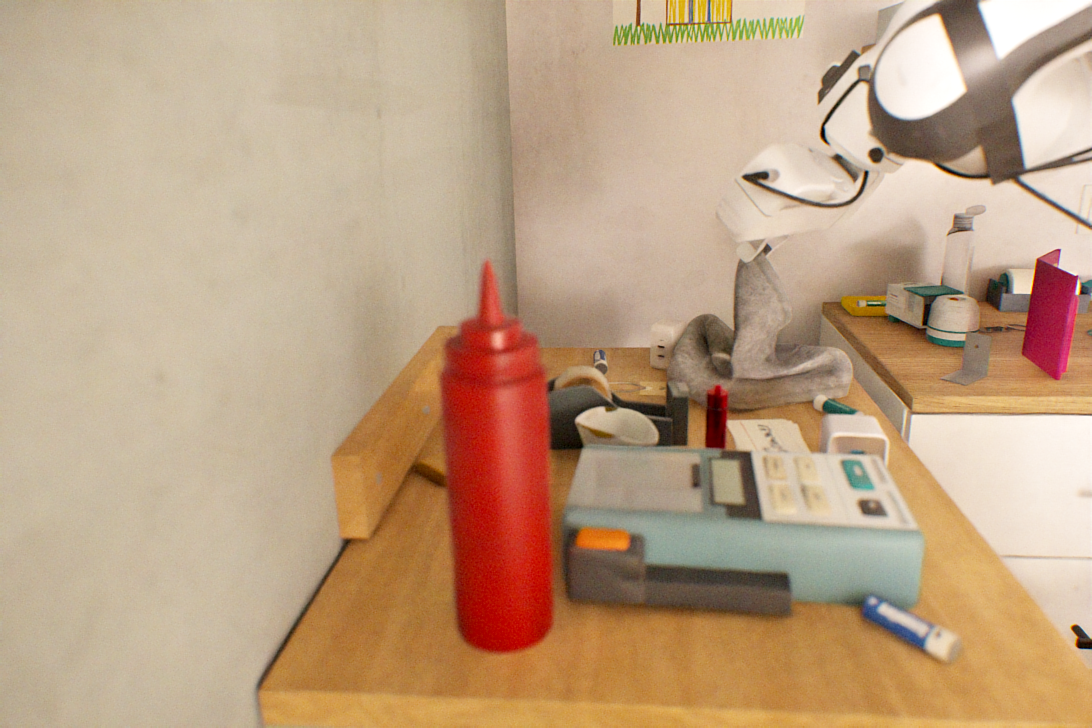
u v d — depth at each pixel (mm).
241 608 406
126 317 312
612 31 1291
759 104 1303
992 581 484
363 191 593
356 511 536
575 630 451
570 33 1297
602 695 401
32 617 263
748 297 781
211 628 376
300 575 479
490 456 395
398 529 564
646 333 1439
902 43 521
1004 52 479
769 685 405
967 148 520
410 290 724
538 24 1298
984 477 974
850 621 452
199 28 365
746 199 670
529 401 394
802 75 1284
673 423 678
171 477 343
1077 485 966
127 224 312
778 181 654
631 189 1364
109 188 301
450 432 402
